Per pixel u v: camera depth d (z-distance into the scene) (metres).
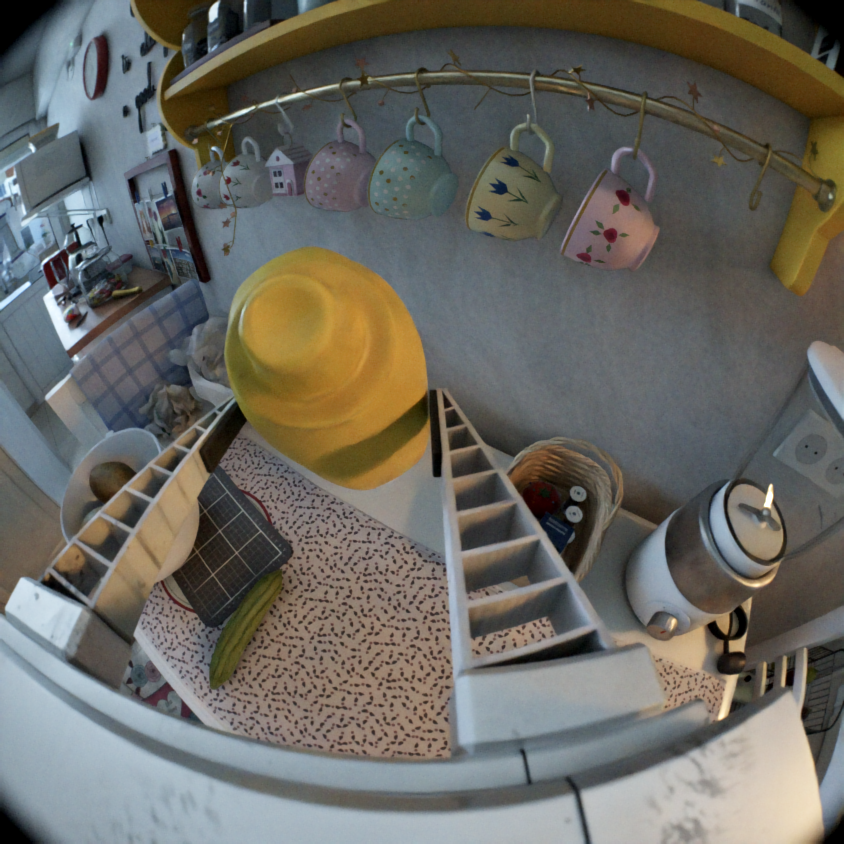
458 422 0.098
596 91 0.157
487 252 0.398
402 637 0.399
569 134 0.251
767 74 0.069
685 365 0.345
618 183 0.196
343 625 0.406
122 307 0.780
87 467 0.376
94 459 0.387
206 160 0.418
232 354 0.074
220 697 0.324
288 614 0.410
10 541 0.686
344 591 0.436
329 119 0.351
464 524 0.067
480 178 0.231
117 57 0.304
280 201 0.497
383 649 0.388
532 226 0.254
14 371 1.420
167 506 0.068
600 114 0.219
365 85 0.230
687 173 0.213
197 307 0.698
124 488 0.067
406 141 0.261
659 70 0.152
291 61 0.290
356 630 0.403
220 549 0.459
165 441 0.592
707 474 0.411
